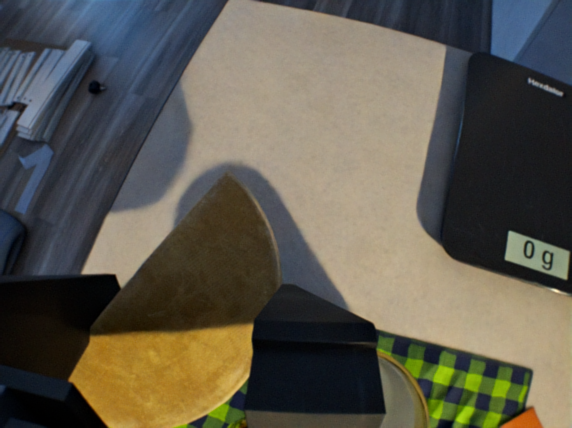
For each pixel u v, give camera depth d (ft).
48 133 4.566
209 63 1.098
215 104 1.042
